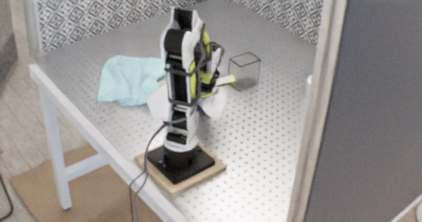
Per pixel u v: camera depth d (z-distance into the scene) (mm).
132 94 1800
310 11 2088
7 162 2686
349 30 758
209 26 2231
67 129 2938
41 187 2544
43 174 2618
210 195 1434
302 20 2141
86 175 2635
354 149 962
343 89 827
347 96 846
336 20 755
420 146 1220
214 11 2351
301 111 1762
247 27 2237
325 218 1031
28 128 2928
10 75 3370
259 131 1668
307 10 2099
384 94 938
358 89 860
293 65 2000
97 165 2419
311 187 927
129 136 1626
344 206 1067
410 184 1312
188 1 2374
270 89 1862
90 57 1998
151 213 2448
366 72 852
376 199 1182
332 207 1027
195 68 1326
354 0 730
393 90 957
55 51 2029
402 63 930
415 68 981
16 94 3196
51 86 1837
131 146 1590
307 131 888
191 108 1406
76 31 2072
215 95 1788
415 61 966
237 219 1365
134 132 1642
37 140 2847
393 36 858
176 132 1481
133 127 1662
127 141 1606
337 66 785
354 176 1024
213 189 1453
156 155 1511
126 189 2569
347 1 726
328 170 931
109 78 1877
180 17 1309
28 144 2815
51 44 2025
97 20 2113
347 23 746
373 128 975
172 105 1422
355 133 932
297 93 1848
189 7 2376
